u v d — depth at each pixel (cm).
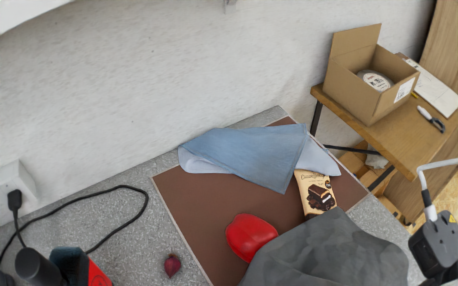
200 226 51.4
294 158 59.2
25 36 32.3
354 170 112.4
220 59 57.1
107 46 42.2
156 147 62.7
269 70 66.9
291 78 73.2
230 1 47.7
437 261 15.3
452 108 73.3
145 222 52.2
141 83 50.5
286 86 74.1
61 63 39.0
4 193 39.6
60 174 51.6
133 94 51.0
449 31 78.3
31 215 51.1
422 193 18.8
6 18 14.4
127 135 56.1
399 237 47.4
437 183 108.3
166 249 48.3
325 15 64.8
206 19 49.3
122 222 51.9
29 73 36.2
